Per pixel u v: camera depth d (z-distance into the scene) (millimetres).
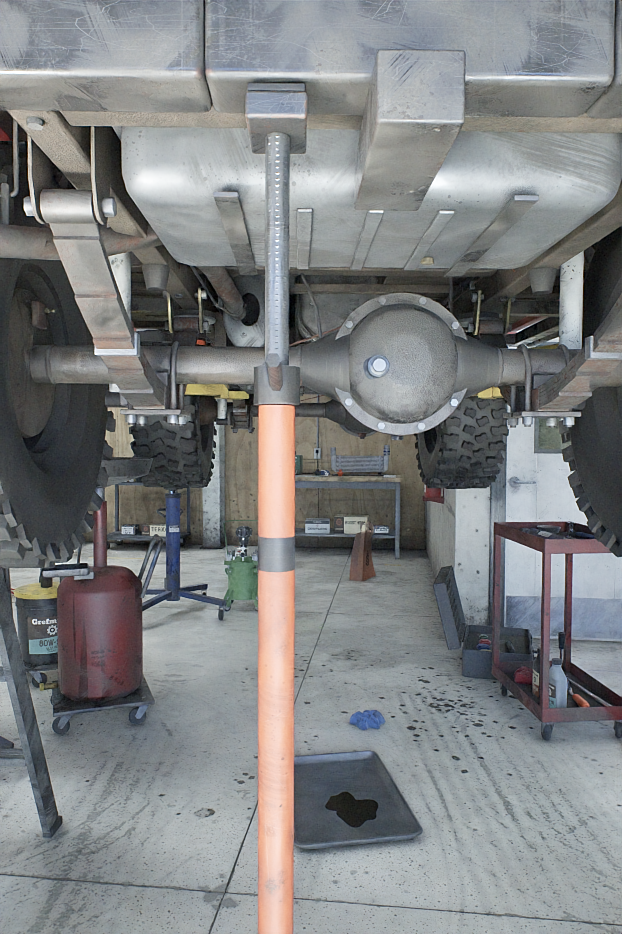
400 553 7681
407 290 2202
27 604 3498
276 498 705
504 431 3343
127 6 661
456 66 615
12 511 1173
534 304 2175
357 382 1358
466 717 3161
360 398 1372
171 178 837
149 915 1841
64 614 3011
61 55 662
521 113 737
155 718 3134
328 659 3983
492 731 3011
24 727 2061
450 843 2175
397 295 1389
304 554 7587
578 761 2734
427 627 4669
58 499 1413
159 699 3362
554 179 845
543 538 2989
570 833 2234
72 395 1629
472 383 1397
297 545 8094
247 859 2088
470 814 2344
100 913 1848
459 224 940
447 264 1156
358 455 7971
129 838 2195
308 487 7396
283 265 705
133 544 8244
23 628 3522
